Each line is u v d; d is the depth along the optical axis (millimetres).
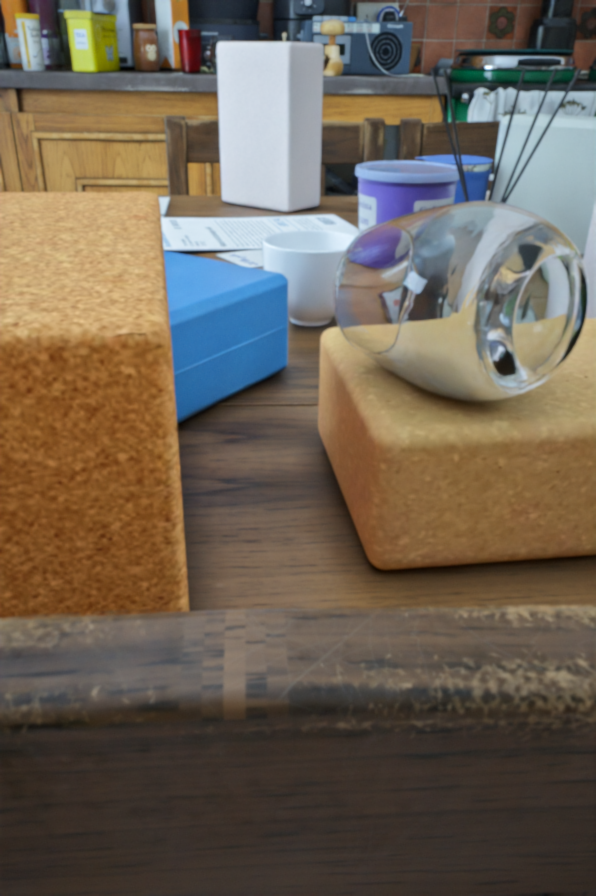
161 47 2339
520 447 321
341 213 1168
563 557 364
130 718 127
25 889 156
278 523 387
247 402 523
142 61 2270
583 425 324
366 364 381
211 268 546
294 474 432
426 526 334
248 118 1142
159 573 229
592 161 865
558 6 2619
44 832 144
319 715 129
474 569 354
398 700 130
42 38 2260
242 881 160
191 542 371
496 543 344
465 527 337
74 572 224
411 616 144
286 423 492
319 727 131
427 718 131
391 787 143
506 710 131
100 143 2274
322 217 1133
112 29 2234
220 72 1145
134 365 197
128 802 140
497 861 161
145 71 2286
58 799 139
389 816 148
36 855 149
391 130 2884
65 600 228
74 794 138
